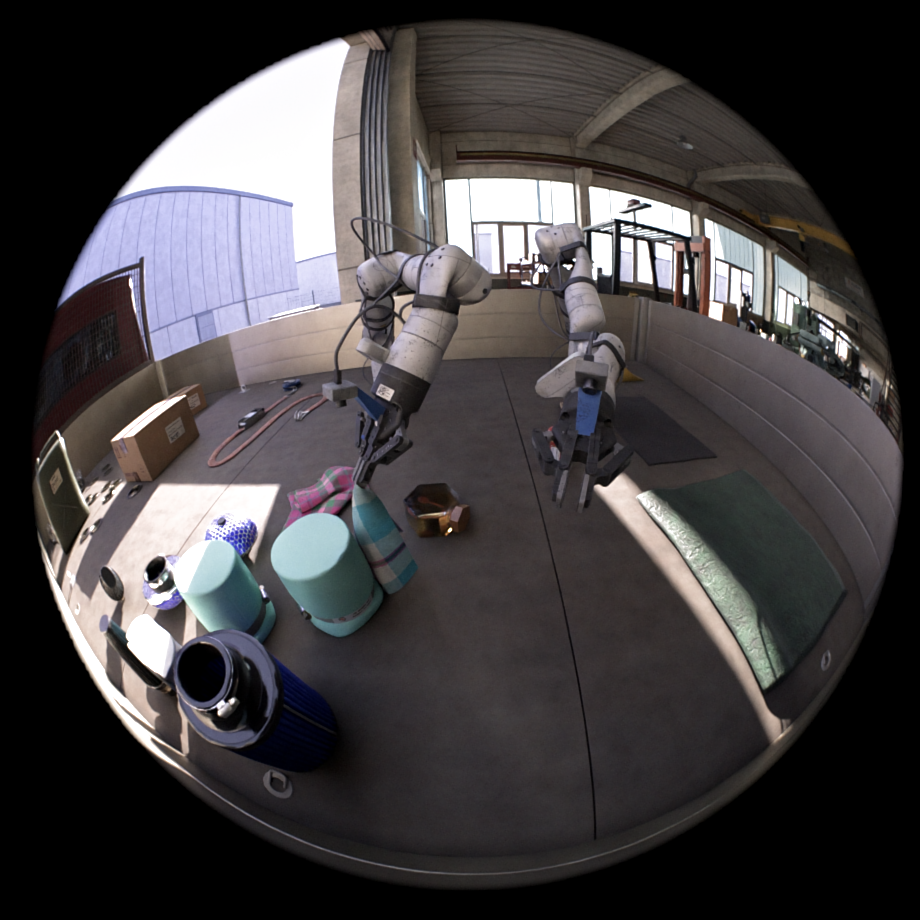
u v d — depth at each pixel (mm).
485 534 656
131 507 717
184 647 203
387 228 2161
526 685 377
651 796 166
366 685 379
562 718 323
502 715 339
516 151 5355
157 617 393
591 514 683
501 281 7839
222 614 351
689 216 6209
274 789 181
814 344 2906
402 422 428
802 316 5920
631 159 5431
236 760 202
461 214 6920
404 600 522
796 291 6510
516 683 382
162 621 390
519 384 1413
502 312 1689
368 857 81
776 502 605
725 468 780
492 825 182
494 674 398
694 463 818
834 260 3116
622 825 132
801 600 339
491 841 154
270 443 1066
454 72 2339
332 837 122
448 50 1506
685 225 6423
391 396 412
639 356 1753
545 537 637
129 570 477
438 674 401
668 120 2615
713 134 2138
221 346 1717
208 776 124
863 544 261
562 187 6349
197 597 322
